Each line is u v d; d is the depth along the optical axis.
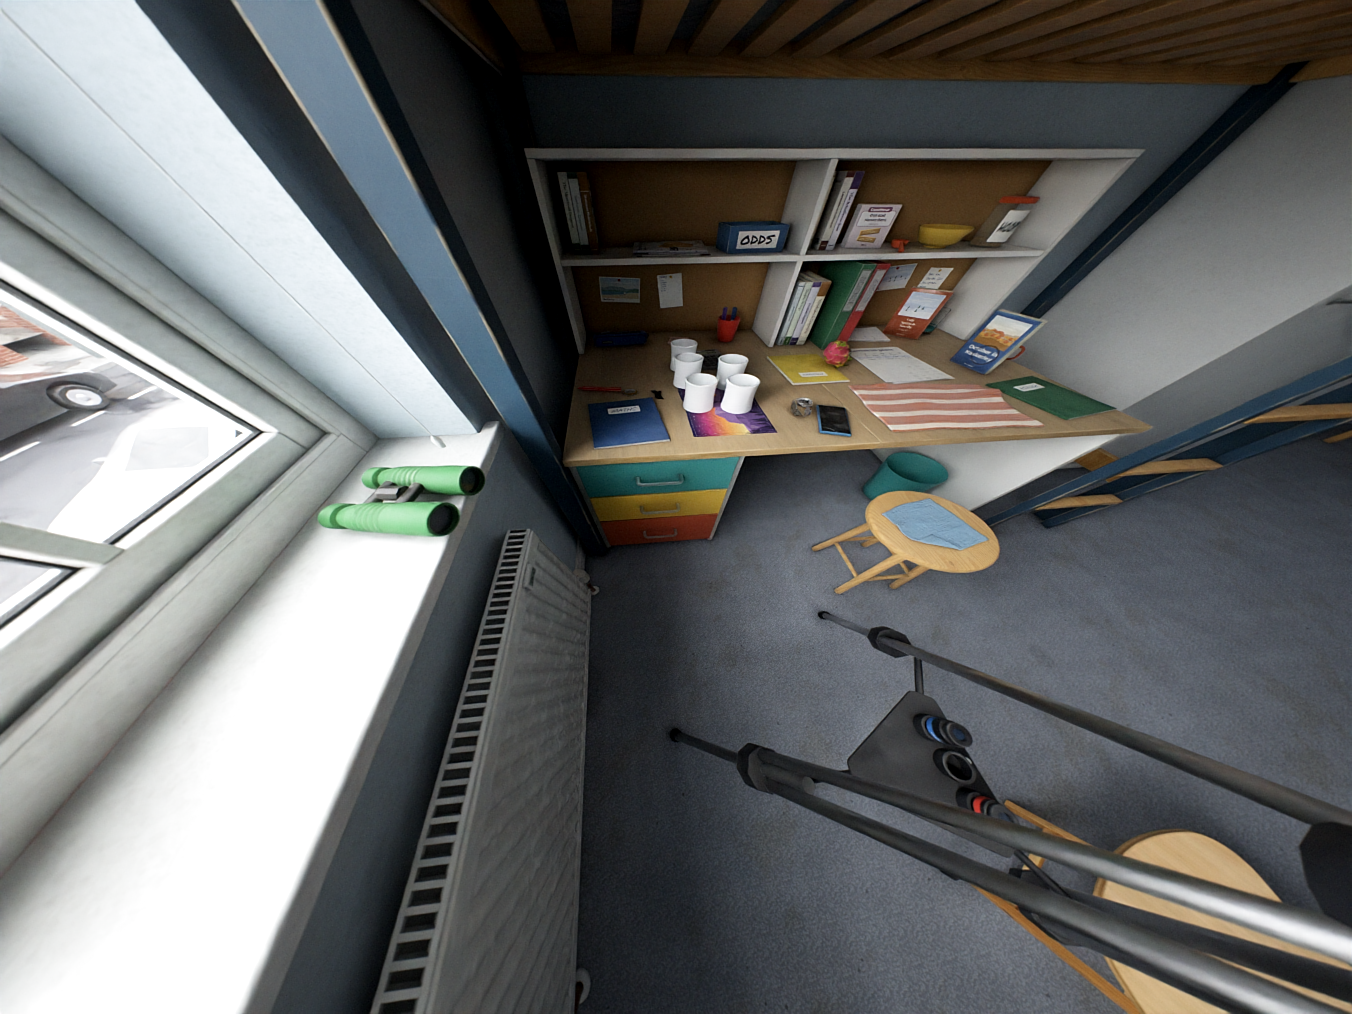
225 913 0.194
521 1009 0.363
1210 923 0.509
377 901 0.283
